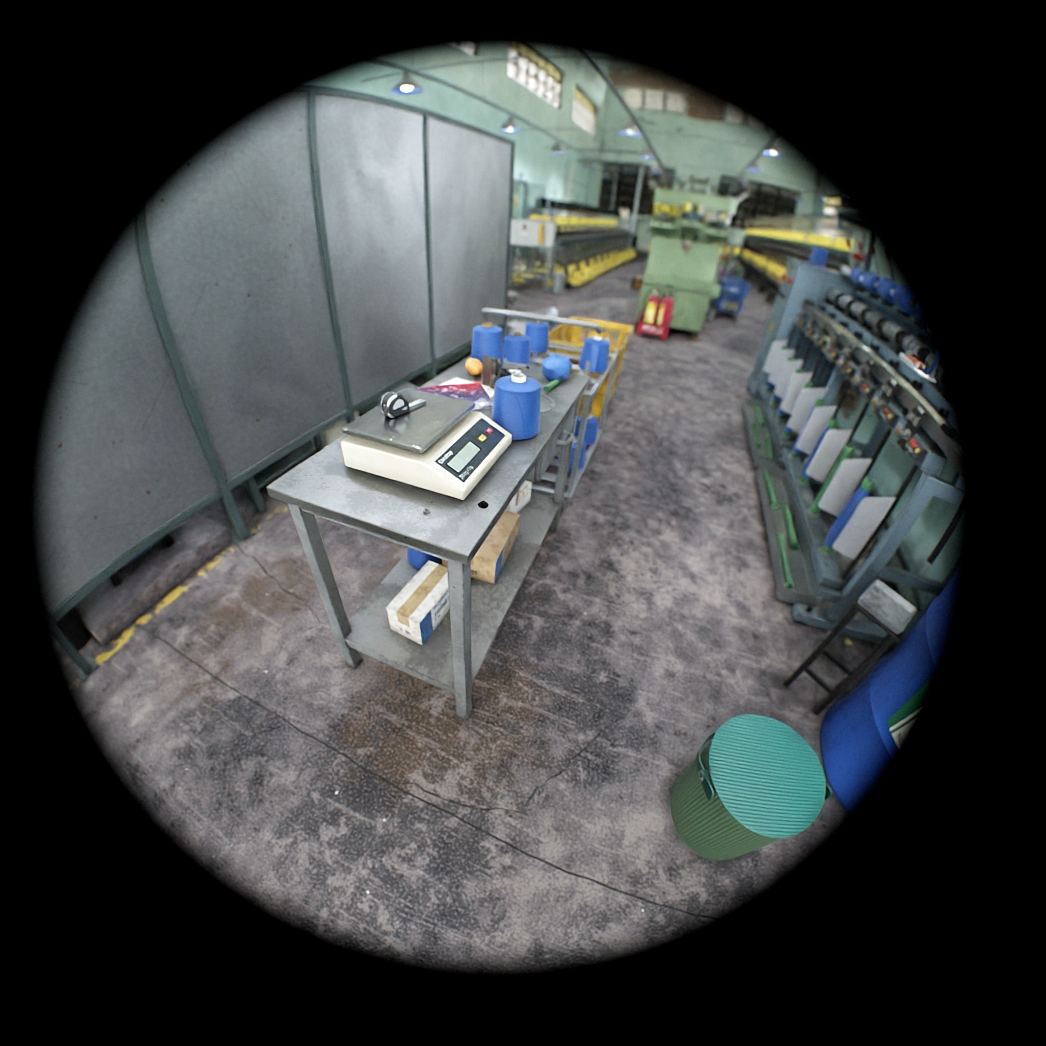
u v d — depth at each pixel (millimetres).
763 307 8258
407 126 2068
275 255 1639
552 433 1210
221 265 1430
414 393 1113
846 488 1611
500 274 3822
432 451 927
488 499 931
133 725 1168
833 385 2119
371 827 1036
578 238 8642
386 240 2257
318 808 1062
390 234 2270
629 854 1002
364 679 1399
